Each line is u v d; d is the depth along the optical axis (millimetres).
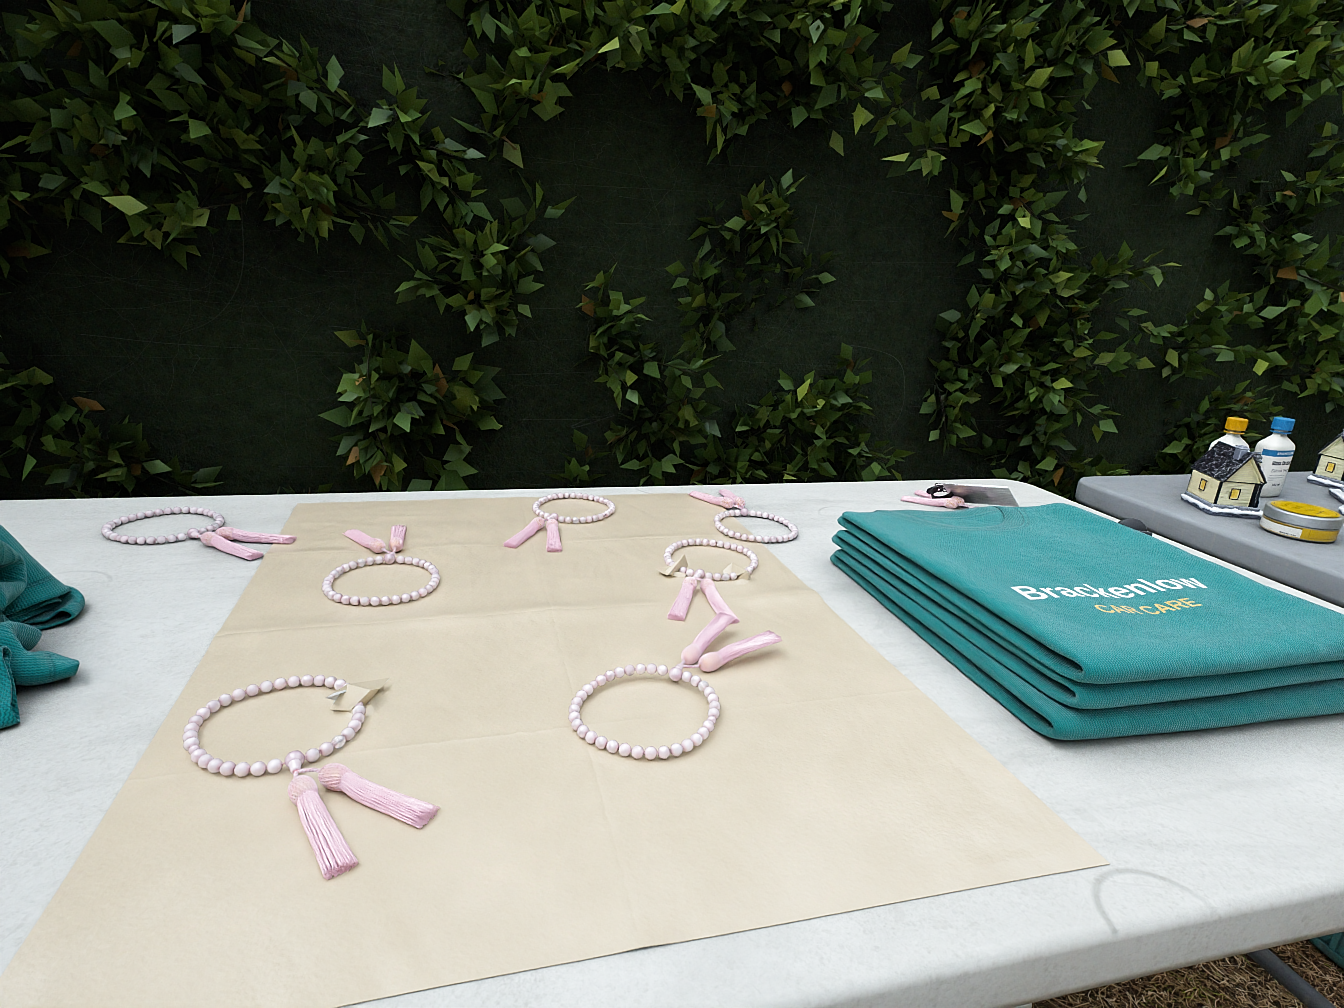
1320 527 946
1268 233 1521
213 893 348
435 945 327
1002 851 402
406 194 1080
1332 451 1243
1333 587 860
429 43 1033
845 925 351
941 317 1355
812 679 557
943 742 492
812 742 483
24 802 397
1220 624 563
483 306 1126
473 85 1009
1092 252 1424
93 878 353
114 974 309
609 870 371
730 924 346
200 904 342
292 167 949
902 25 1198
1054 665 503
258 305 1073
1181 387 1584
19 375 1001
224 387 1093
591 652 575
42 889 347
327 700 495
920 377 1406
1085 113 1331
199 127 910
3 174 903
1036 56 1205
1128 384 1544
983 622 566
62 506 810
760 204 1151
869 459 1379
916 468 1467
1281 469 1148
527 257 1125
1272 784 476
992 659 562
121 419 1071
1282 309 1458
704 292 1243
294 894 349
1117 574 648
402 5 1012
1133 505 1101
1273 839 429
